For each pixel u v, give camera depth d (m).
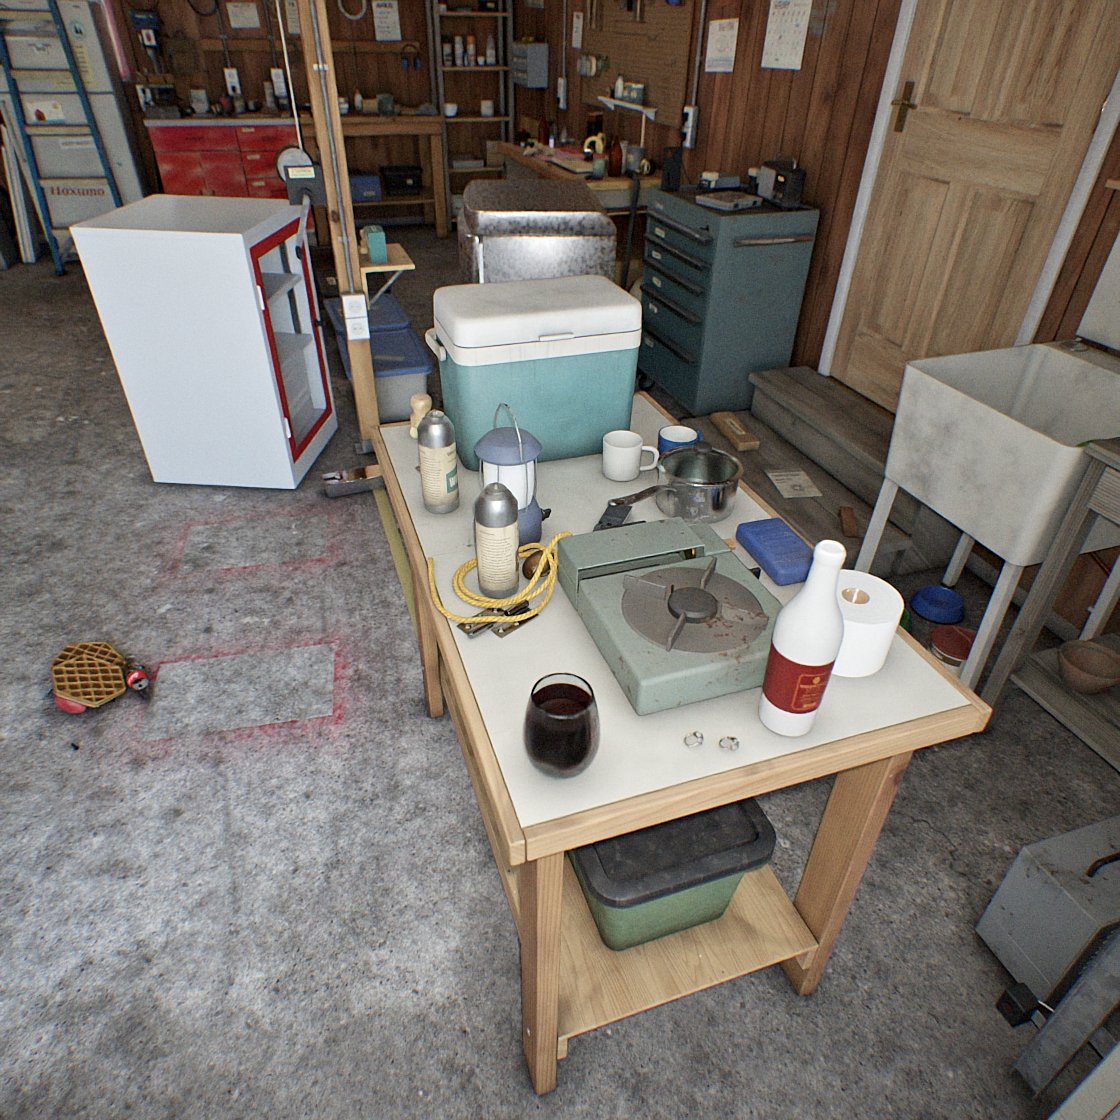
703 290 3.291
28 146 5.317
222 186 6.075
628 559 1.203
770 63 3.380
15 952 1.649
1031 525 1.863
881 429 2.942
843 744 1.025
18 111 5.225
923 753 2.115
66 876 1.790
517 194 3.451
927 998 1.592
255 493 3.203
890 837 1.898
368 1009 1.558
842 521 2.705
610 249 3.264
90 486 3.231
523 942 1.261
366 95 6.583
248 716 2.194
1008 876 1.571
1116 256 2.140
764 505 1.524
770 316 3.408
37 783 2.001
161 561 2.802
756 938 1.480
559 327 1.495
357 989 1.590
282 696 2.259
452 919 1.712
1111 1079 1.205
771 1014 1.561
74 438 3.585
